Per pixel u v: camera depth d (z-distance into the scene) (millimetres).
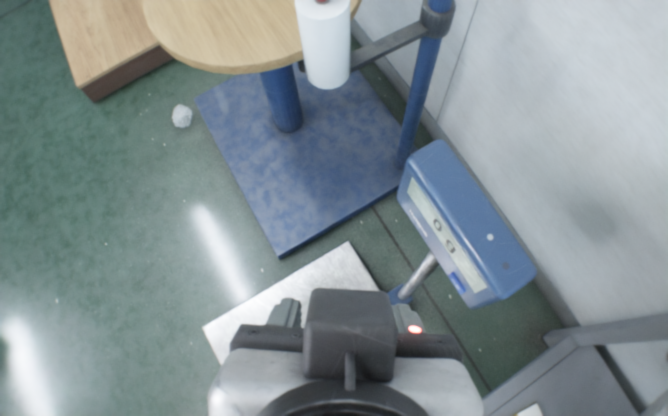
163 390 1248
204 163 1495
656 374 945
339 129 1470
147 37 1540
